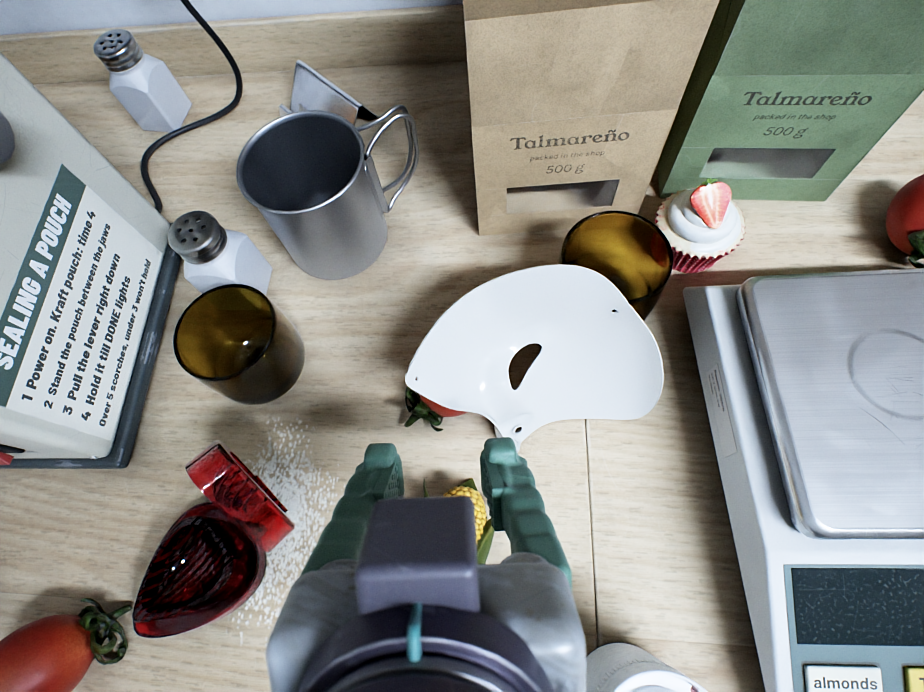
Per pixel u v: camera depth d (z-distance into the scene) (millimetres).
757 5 318
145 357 448
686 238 417
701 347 388
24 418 336
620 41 309
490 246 486
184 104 590
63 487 435
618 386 399
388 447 264
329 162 479
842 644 298
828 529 289
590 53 316
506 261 478
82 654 351
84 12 568
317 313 476
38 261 348
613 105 353
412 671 121
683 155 436
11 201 330
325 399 442
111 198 417
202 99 606
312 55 591
